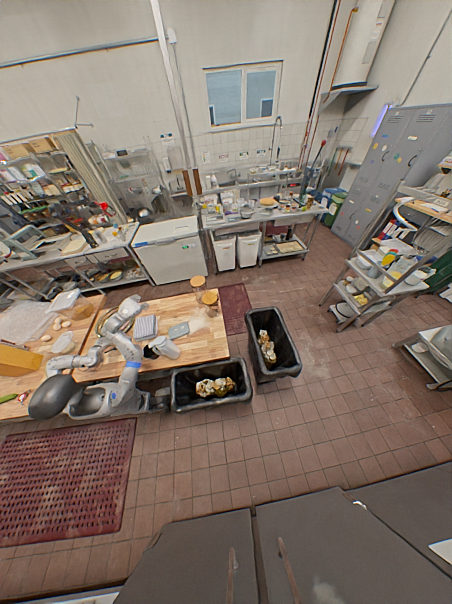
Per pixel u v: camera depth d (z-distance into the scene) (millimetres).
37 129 2306
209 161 3057
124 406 649
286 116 2678
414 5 1626
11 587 882
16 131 2277
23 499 1124
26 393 808
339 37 2064
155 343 734
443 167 1633
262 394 1481
